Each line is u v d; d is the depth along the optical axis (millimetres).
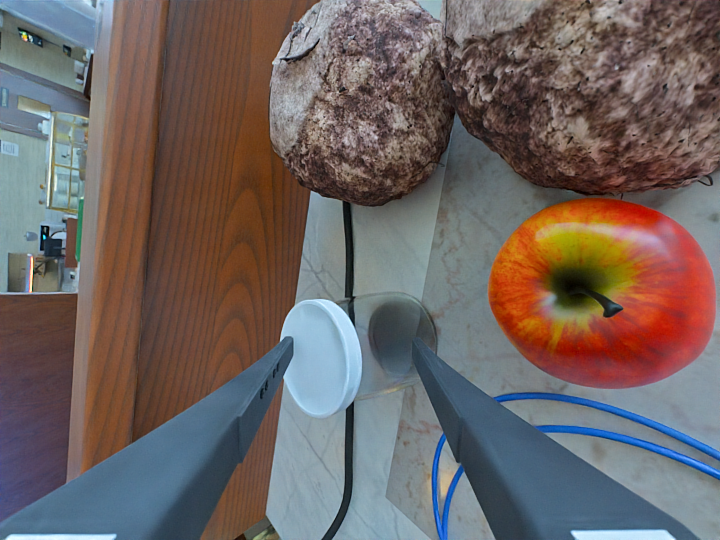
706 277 79
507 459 66
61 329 1436
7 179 4957
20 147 4999
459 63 103
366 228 237
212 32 201
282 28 237
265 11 225
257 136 238
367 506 225
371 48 129
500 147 109
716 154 79
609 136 79
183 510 56
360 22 128
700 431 110
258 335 274
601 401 131
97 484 57
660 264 79
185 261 215
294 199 277
